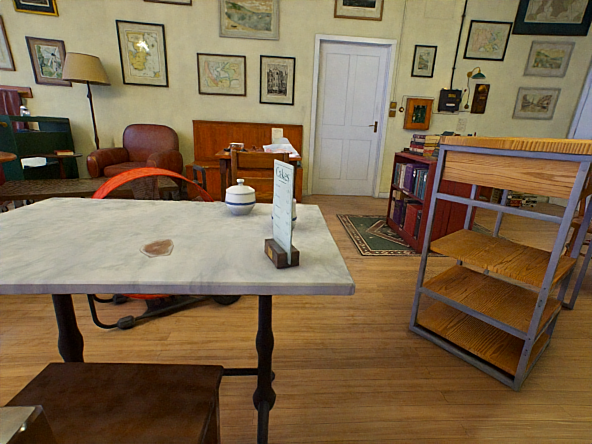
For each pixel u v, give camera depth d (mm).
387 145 4436
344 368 1352
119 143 4169
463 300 1450
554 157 1071
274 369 1328
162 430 569
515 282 2211
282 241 666
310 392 1222
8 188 2301
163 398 633
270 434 1050
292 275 617
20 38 3762
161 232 809
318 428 1078
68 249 682
